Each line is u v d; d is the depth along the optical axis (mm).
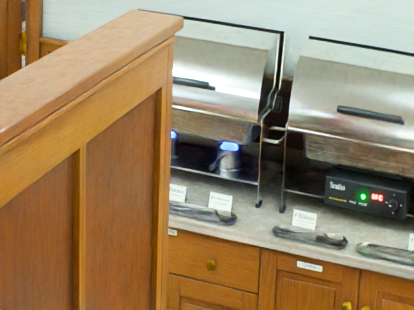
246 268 3645
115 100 2208
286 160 3743
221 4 4202
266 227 3649
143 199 2471
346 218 3754
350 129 3590
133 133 2366
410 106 3528
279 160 4018
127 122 2325
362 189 3643
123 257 2394
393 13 3959
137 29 2356
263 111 3767
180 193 3812
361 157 3654
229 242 3647
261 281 3635
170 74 2500
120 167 2317
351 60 3662
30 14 4484
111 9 4381
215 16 4222
